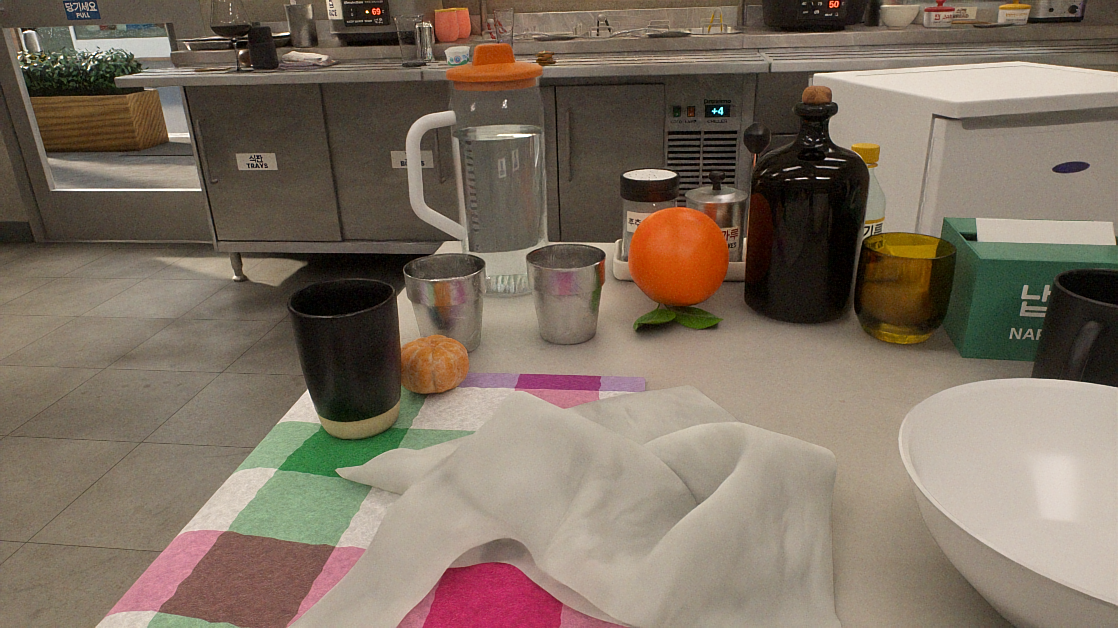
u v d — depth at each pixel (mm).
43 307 2982
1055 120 1517
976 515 442
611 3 3024
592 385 637
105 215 3714
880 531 462
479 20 3089
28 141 3616
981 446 459
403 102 2787
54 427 2131
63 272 3364
